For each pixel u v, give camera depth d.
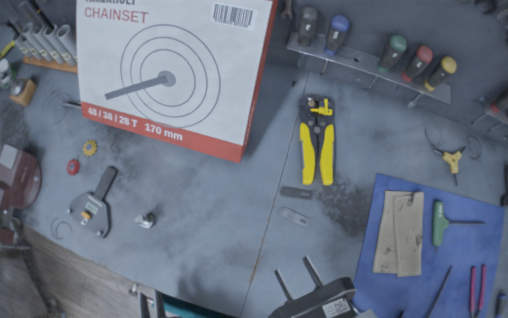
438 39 0.489
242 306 0.627
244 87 0.562
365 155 0.720
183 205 0.682
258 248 0.662
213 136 0.636
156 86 0.596
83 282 1.460
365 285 0.639
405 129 0.740
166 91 0.598
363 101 0.756
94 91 0.633
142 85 0.601
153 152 0.712
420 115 0.752
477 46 0.454
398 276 0.639
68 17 0.744
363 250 0.660
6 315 1.345
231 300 0.630
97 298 1.441
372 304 0.627
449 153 0.712
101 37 0.554
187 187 0.693
